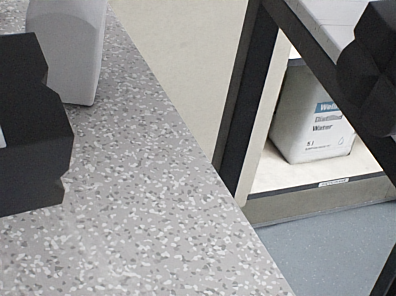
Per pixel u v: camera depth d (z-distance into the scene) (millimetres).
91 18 398
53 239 340
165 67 1191
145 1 1090
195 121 1301
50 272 323
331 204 1774
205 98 1274
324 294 1559
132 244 347
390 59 110
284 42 1265
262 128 1388
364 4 621
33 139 75
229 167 820
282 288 341
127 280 328
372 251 1700
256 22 699
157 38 1145
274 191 1565
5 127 75
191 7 1133
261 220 1693
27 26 398
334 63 556
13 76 80
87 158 395
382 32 109
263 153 1665
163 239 354
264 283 341
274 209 1686
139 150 409
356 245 1708
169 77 1209
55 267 326
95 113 431
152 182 388
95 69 418
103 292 319
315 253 1661
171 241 354
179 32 1156
